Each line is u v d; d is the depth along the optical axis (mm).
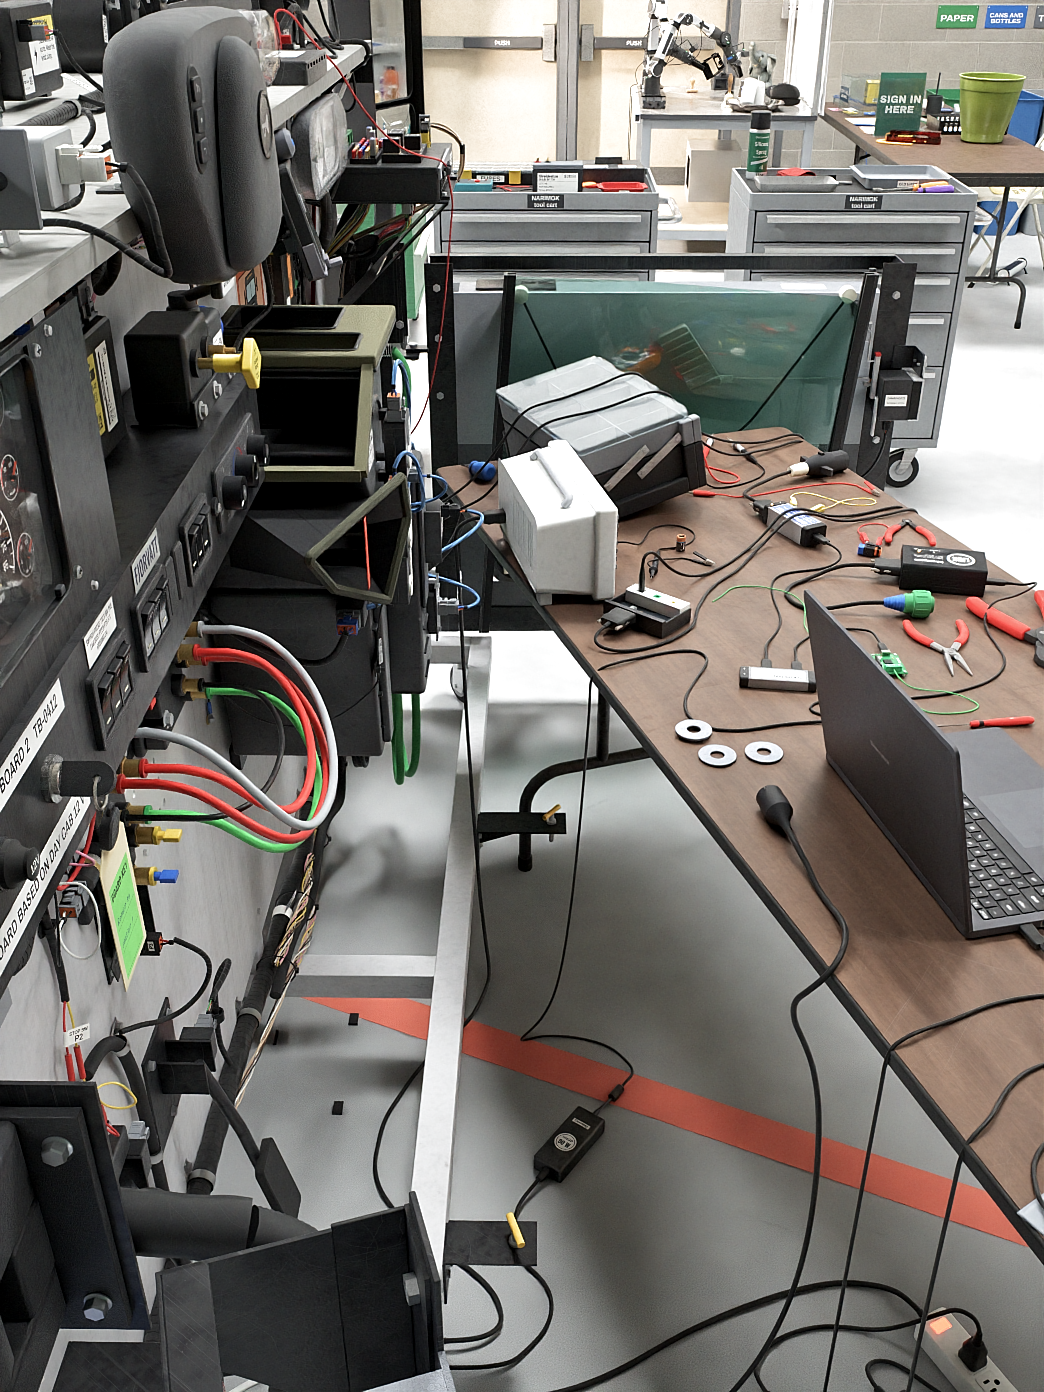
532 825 2491
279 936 2138
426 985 2149
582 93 8237
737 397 2866
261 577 1704
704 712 1768
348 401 1762
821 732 1725
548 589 2024
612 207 3960
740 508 2379
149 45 971
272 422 1914
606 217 3945
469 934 2267
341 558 1848
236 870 1958
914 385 2771
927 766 1320
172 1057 1588
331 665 1778
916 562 2073
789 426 2899
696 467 2327
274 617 1733
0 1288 748
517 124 8334
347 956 2180
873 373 2807
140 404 1315
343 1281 756
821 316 2778
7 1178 722
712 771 1646
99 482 997
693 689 1821
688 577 2130
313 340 1713
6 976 821
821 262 2859
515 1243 1699
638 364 2829
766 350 2814
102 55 1938
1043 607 1996
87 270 956
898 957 1352
